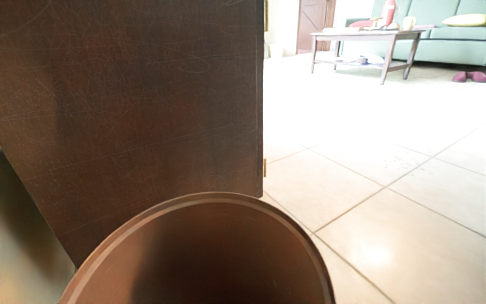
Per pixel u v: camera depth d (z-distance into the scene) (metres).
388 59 1.796
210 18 0.318
